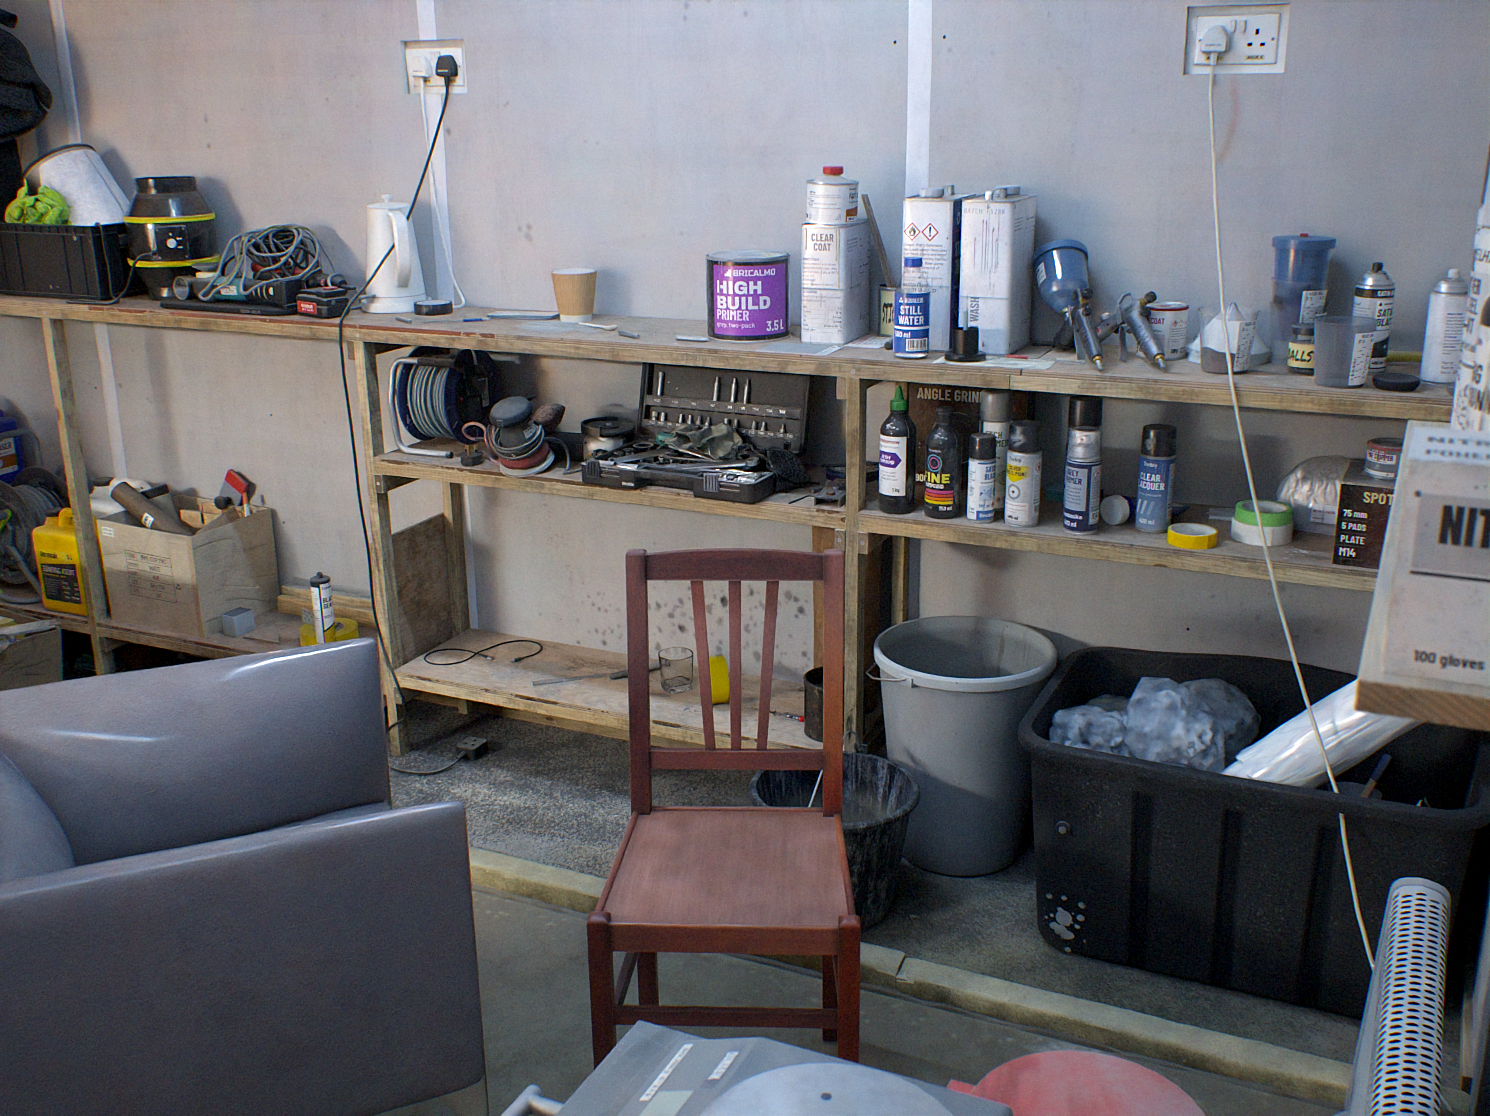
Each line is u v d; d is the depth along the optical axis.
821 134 3.116
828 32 3.050
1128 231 2.905
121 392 4.203
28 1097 1.790
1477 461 0.700
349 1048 1.946
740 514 3.080
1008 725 2.967
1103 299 2.962
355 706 2.476
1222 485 2.964
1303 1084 2.441
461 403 3.439
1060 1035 2.610
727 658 3.580
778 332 3.072
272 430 4.000
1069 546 2.795
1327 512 2.769
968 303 2.875
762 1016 2.199
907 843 3.135
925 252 2.881
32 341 4.300
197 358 4.044
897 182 3.075
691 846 2.391
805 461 3.344
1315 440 2.864
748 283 3.016
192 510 4.042
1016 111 2.933
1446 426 1.251
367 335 3.364
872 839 2.812
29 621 4.119
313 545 4.053
